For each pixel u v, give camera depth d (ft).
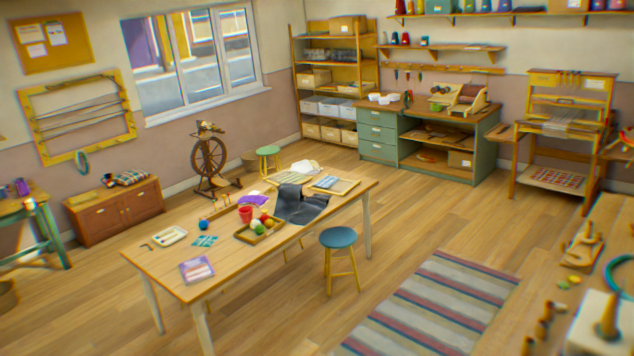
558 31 13.883
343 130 20.132
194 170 16.704
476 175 15.608
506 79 15.589
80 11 13.647
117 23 14.625
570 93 14.304
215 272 8.326
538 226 12.960
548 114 14.593
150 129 16.329
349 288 11.222
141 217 15.417
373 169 18.033
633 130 8.568
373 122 17.736
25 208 12.067
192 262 8.610
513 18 14.661
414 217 14.171
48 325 10.944
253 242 9.015
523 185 15.452
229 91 19.010
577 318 5.778
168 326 10.538
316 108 20.767
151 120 16.680
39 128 13.525
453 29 16.258
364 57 19.398
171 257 8.955
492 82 15.979
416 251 12.427
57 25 13.266
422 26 17.069
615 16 12.688
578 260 7.250
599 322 5.576
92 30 14.083
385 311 10.292
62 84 13.636
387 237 13.244
